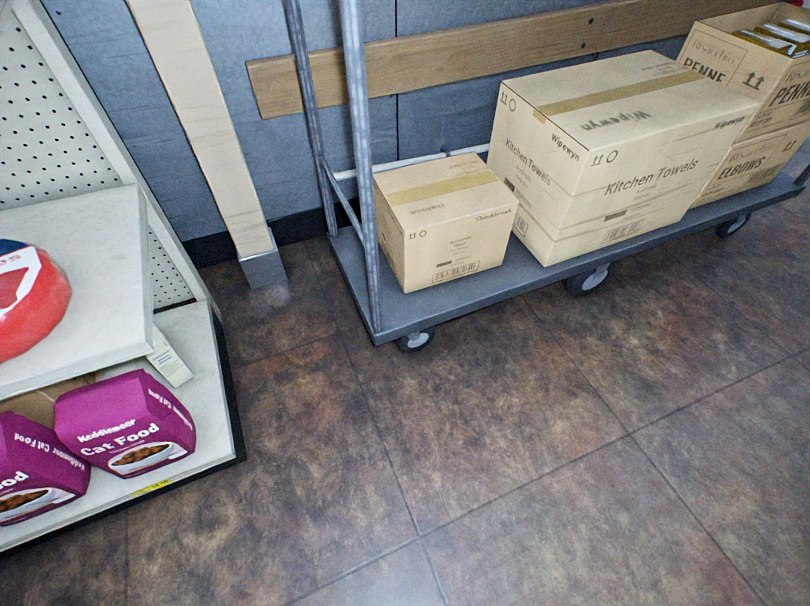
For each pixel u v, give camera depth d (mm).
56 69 719
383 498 1004
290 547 940
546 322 1335
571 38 1354
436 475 1037
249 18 1010
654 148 955
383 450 1076
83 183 879
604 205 1040
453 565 919
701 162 1077
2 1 566
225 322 1330
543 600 882
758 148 1201
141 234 808
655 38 1493
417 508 990
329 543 945
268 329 1314
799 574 917
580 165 908
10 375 609
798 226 1627
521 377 1210
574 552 936
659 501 1004
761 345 1284
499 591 891
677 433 1109
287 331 1309
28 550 940
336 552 934
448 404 1156
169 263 1099
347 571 912
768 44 1065
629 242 1216
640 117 957
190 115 963
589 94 1026
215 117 987
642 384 1198
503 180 1200
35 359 626
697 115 961
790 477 1042
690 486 1026
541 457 1066
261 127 1205
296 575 907
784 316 1354
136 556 931
